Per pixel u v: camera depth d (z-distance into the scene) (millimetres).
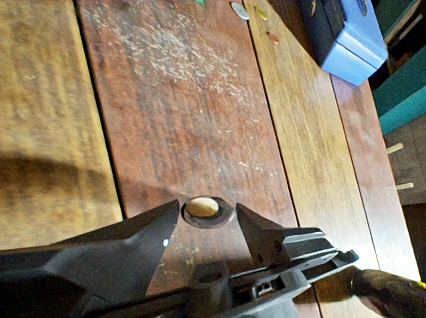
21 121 107
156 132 147
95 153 124
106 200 123
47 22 120
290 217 216
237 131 192
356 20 247
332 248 67
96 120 128
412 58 1104
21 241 100
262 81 228
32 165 107
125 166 132
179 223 147
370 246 308
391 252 348
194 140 164
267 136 215
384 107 1341
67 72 122
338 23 242
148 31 156
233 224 173
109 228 51
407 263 382
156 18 162
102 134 129
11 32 110
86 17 133
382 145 404
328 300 230
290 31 274
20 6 114
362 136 355
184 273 143
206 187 164
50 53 119
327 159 277
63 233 110
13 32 111
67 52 124
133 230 52
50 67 118
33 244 103
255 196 192
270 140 217
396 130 1658
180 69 167
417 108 1332
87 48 131
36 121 111
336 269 77
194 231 152
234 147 187
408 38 1199
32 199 105
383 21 1211
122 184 130
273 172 211
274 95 233
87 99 126
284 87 246
